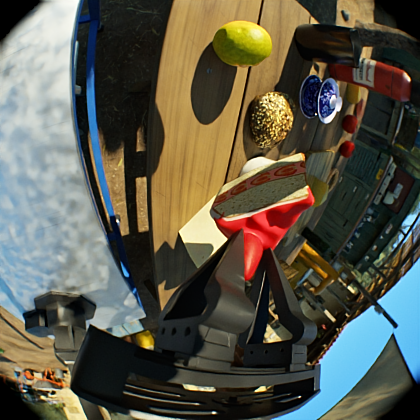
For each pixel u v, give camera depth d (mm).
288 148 372
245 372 55
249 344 97
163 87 184
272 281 114
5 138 122
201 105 224
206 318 55
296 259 2862
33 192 196
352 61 156
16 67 75
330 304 7027
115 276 402
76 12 77
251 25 126
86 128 686
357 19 735
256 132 279
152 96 198
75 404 1510
